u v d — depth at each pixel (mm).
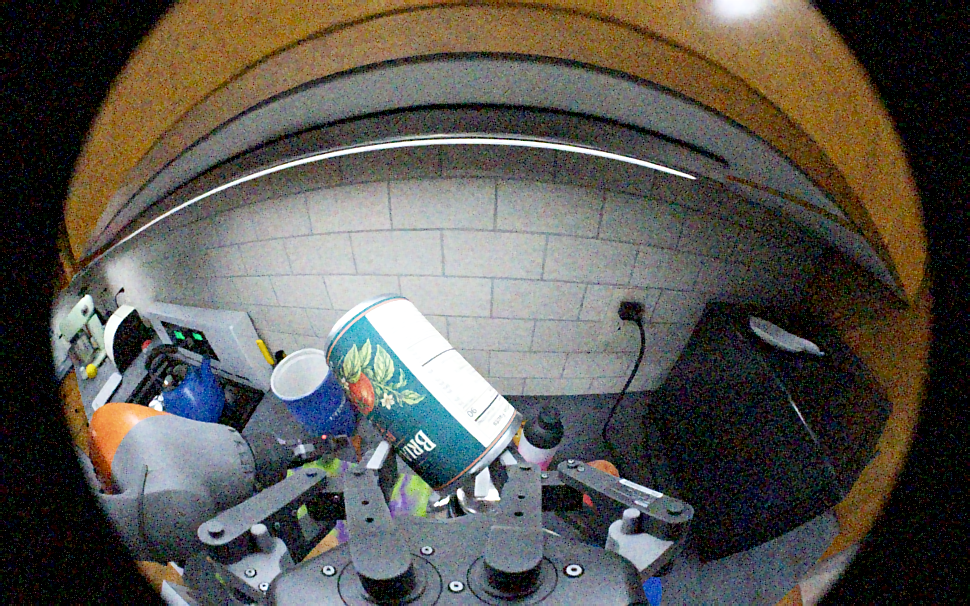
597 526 64
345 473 76
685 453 338
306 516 61
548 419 274
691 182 293
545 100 60
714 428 285
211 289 412
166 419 96
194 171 58
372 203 331
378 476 86
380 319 124
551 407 289
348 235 357
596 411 513
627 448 429
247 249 360
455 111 71
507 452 111
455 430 107
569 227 349
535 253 373
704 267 370
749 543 128
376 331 120
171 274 381
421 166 305
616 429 470
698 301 410
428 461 104
